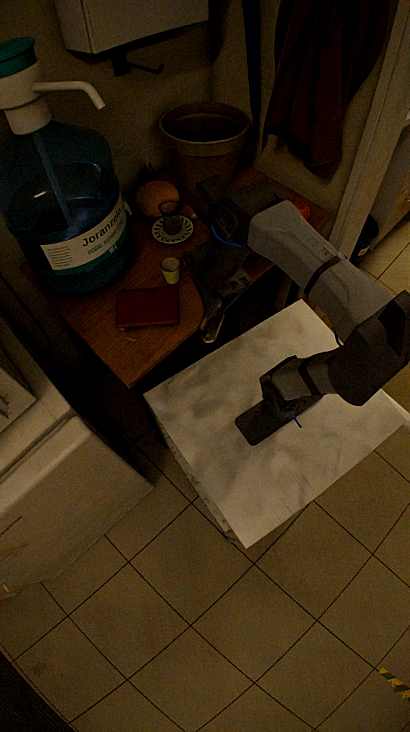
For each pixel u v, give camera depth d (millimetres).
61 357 1388
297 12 494
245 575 1258
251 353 845
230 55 835
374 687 1032
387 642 1110
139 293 870
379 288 374
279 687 1066
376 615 1162
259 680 1082
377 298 369
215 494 716
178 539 1322
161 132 860
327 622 1166
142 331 841
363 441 751
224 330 1694
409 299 365
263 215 415
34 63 449
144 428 1509
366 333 348
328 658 1104
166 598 1227
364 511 1339
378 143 749
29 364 701
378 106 667
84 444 657
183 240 957
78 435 643
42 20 513
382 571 1234
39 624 1172
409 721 942
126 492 1106
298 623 1172
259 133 998
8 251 895
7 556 727
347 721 978
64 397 682
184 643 1153
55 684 1067
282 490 715
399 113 713
